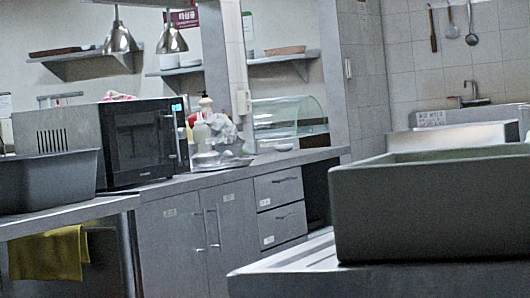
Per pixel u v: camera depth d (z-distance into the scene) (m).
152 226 3.441
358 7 6.861
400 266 1.351
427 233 1.401
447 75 7.071
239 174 3.942
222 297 3.818
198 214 3.673
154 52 8.055
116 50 4.383
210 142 4.677
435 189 1.391
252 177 4.101
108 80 8.259
